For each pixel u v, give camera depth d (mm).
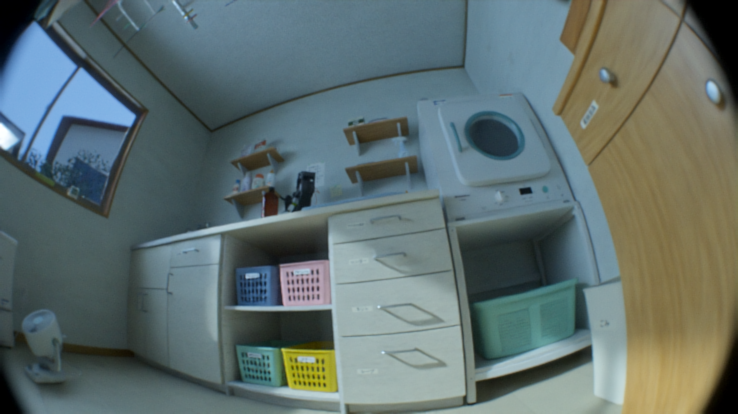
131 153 1360
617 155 277
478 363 798
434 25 1541
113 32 860
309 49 1719
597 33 209
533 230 1125
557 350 665
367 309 862
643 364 178
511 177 912
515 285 1261
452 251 894
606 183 326
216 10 1172
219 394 857
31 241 454
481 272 1339
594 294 468
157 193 1649
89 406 267
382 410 763
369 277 902
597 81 269
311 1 1301
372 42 1710
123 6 718
